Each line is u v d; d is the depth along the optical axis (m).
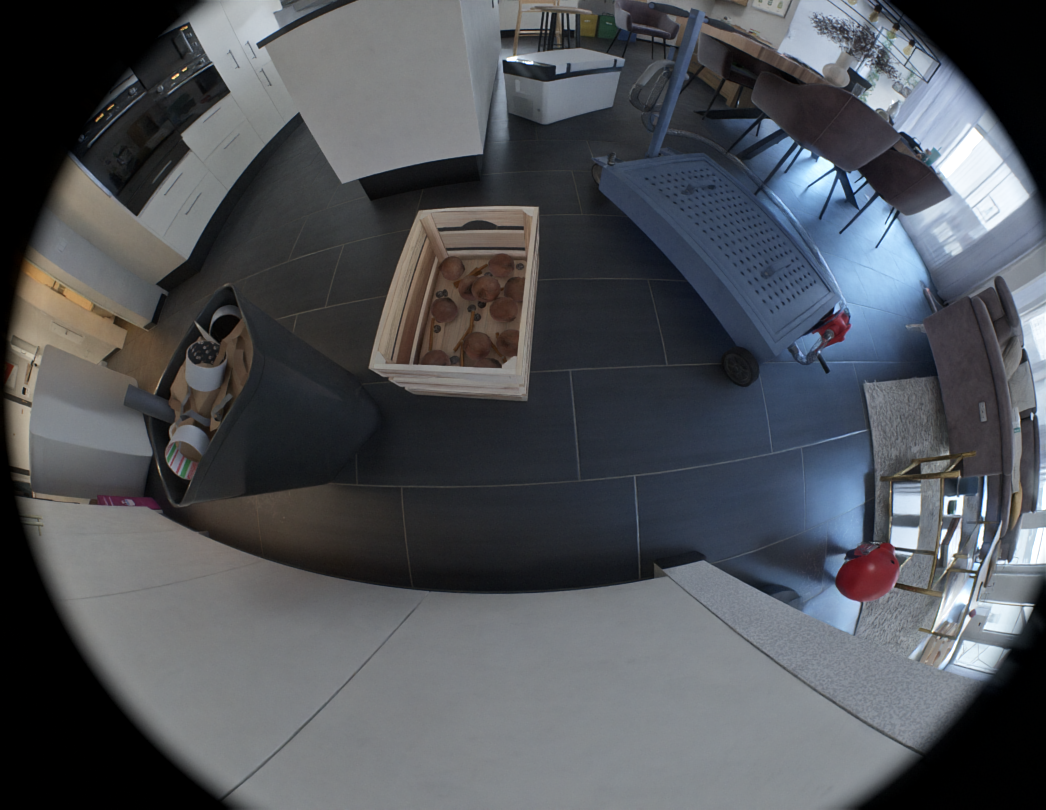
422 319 0.777
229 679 0.105
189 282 0.936
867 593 0.456
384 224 0.946
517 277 0.773
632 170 0.798
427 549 0.698
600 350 0.830
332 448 0.607
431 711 0.195
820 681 0.125
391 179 0.903
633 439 0.774
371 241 0.926
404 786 0.069
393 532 0.705
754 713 0.130
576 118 1.156
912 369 0.860
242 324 0.345
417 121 0.656
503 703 0.225
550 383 0.806
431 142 0.759
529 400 0.795
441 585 0.674
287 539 0.677
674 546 0.706
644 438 0.775
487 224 0.937
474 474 0.749
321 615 0.373
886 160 0.492
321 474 0.638
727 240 0.734
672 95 0.560
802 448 0.768
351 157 0.726
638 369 0.819
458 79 0.525
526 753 0.139
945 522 0.357
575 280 0.883
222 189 0.876
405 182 0.937
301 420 0.446
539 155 1.048
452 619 0.453
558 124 1.131
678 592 0.498
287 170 1.126
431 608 0.492
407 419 0.778
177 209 0.592
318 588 0.487
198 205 0.738
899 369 0.855
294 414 0.419
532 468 0.755
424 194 0.984
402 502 0.726
